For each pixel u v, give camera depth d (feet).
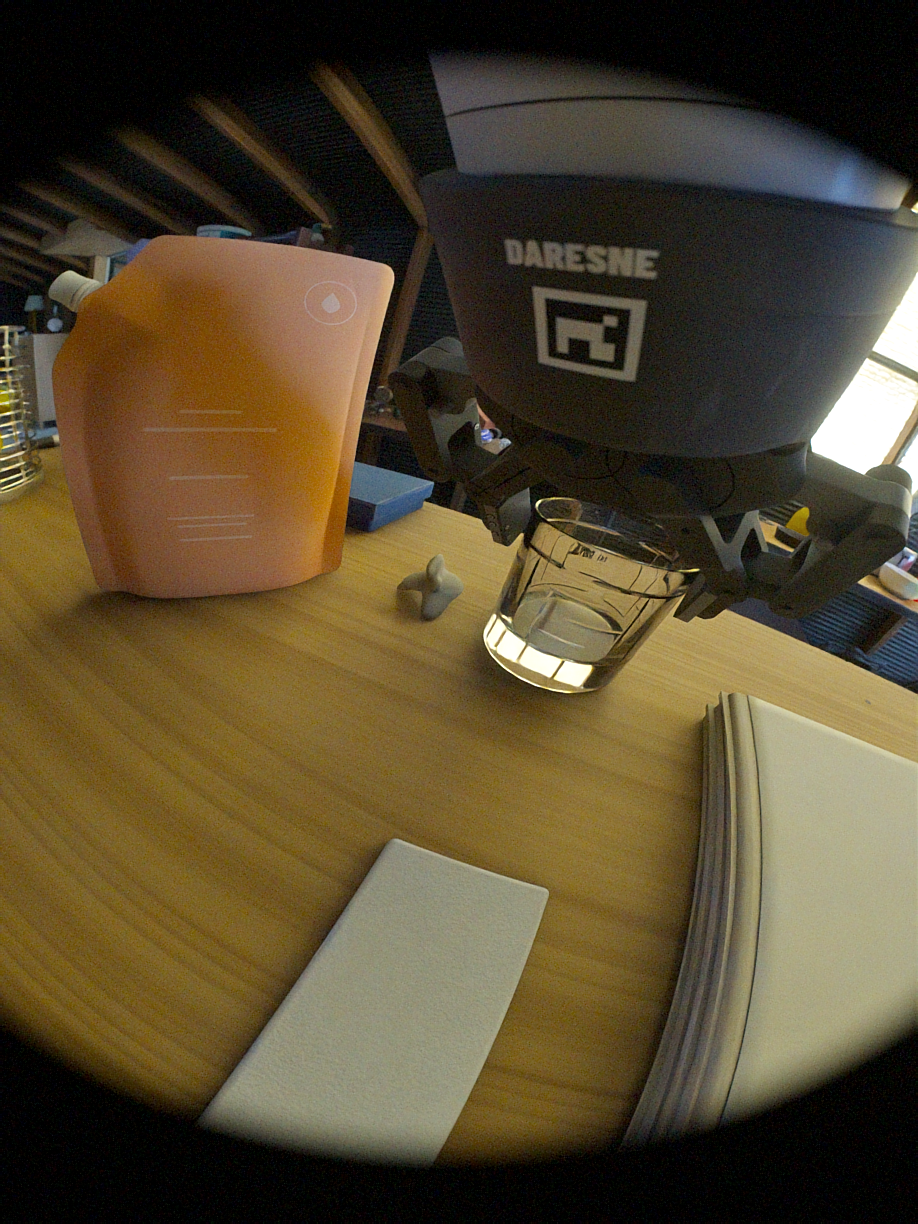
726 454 0.189
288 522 0.647
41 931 0.201
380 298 0.495
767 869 0.328
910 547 4.803
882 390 3.910
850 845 0.358
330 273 0.432
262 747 0.461
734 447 0.181
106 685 0.467
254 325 0.432
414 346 6.338
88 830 0.306
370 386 7.087
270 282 0.406
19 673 0.431
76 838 0.293
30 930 0.197
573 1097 0.169
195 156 3.208
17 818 0.282
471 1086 0.171
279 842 0.364
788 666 0.909
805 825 0.384
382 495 1.025
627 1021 0.242
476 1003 0.243
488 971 0.273
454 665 0.671
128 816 0.335
